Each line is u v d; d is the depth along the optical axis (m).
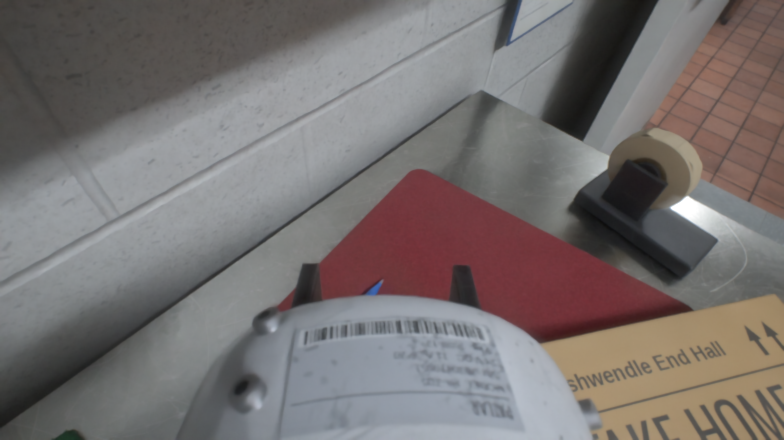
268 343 0.072
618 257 0.494
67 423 0.350
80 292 0.356
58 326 0.358
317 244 0.480
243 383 0.062
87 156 0.298
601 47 1.245
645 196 0.477
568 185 0.565
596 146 0.992
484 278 0.460
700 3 0.875
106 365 0.382
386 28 0.464
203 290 0.435
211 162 0.384
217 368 0.075
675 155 0.443
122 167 0.322
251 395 0.060
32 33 0.237
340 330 0.070
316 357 0.066
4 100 0.244
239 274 0.450
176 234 0.401
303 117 0.443
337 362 0.064
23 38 0.235
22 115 0.255
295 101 0.421
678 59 1.211
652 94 1.207
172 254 0.411
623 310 0.445
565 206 0.541
